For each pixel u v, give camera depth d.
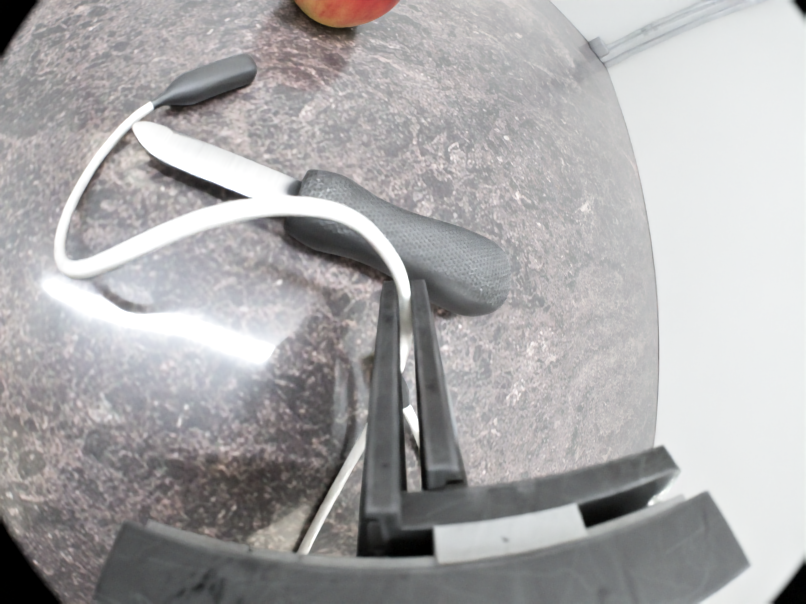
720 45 0.313
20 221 0.063
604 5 0.415
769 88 0.247
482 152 0.211
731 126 0.314
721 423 0.270
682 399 0.324
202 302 0.107
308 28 0.149
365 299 0.146
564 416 0.218
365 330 0.143
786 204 0.241
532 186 0.238
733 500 0.218
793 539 0.124
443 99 0.199
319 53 0.151
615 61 0.506
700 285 0.340
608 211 0.324
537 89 0.286
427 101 0.190
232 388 0.108
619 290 0.306
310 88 0.145
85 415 0.073
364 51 0.169
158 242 0.054
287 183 0.119
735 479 0.228
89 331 0.080
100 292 0.084
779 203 0.251
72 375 0.073
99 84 0.083
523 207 0.226
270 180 0.116
